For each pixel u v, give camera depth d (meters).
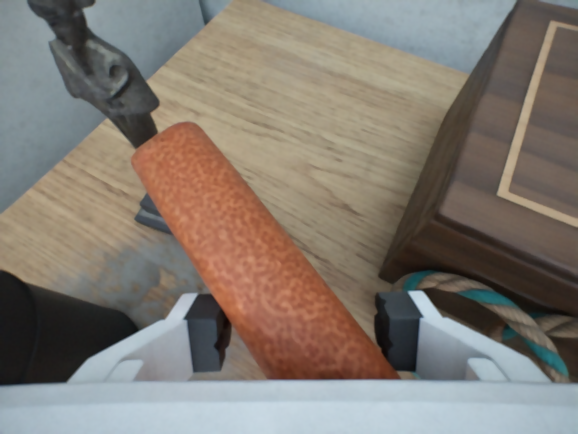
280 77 0.322
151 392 0.056
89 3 0.114
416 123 0.296
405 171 0.273
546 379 0.066
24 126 0.308
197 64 0.330
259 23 0.360
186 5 0.415
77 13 0.117
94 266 0.235
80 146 0.283
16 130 0.304
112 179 0.268
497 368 0.069
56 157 0.350
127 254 0.239
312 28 0.357
